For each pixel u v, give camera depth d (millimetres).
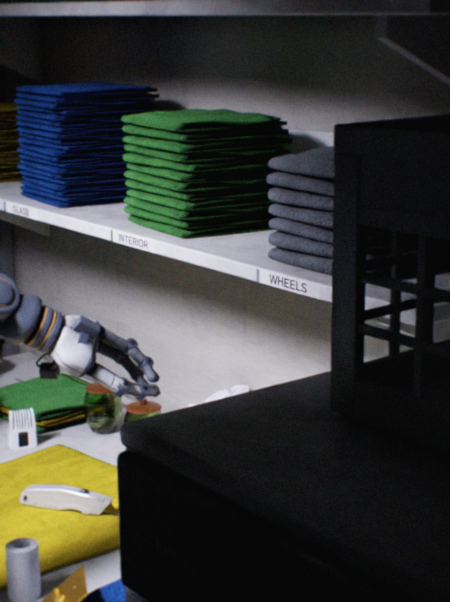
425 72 1592
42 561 1654
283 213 1470
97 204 1947
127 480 940
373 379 967
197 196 1655
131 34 2153
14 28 2379
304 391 1020
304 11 1324
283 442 899
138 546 942
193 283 2120
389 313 968
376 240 1402
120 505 956
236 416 958
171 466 890
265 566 805
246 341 2019
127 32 2163
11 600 1555
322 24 1740
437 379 1011
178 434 918
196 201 1661
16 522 1785
